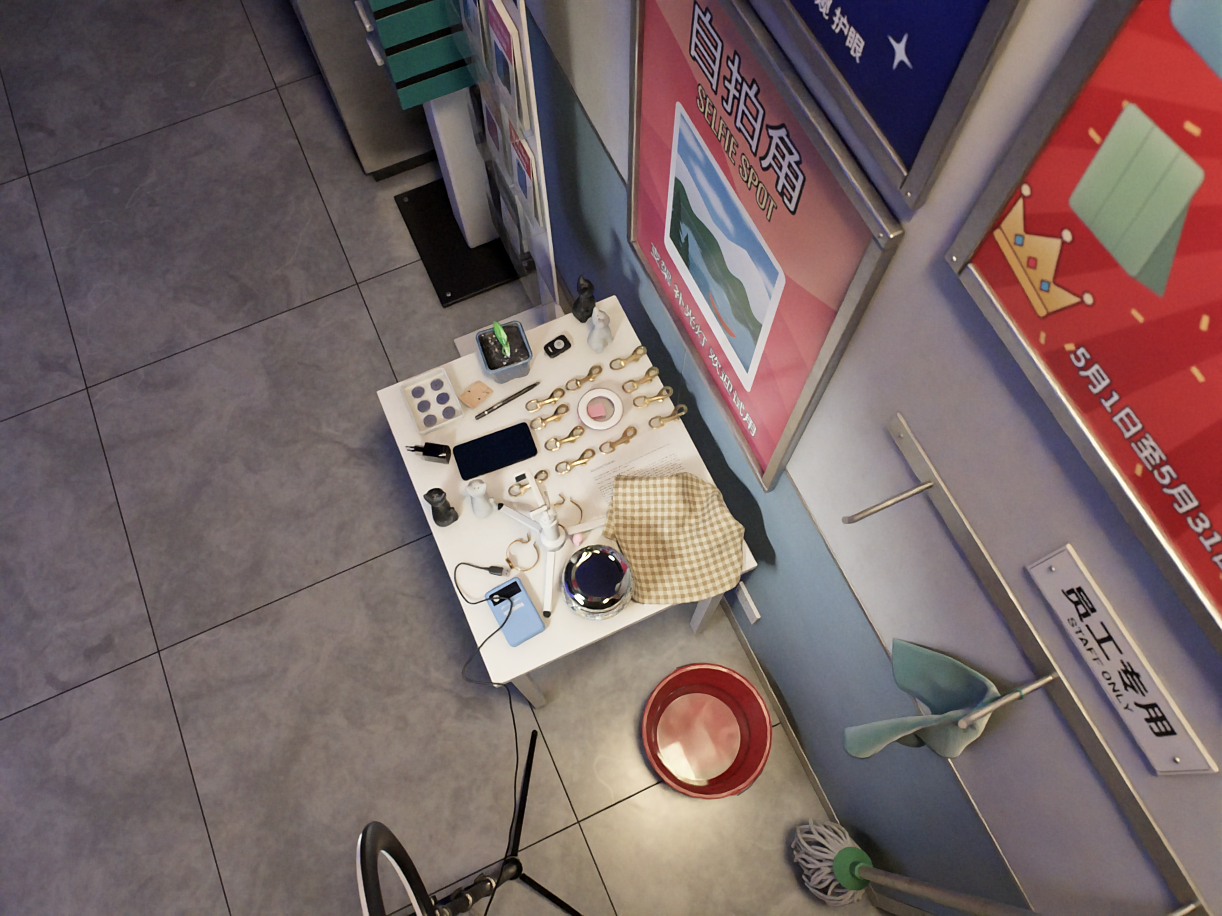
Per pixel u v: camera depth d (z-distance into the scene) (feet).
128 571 7.790
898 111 2.449
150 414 8.316
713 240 4.212
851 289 3.039
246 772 7.194
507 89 4.850
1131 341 1.986
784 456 4.408
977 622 3.293
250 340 8.579
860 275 2.941
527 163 5.342
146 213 9.107
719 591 5.215
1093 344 2.102
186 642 7.567
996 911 3.422
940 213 2.499
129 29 9.979
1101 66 1.767
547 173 7.215
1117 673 2.565
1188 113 1.631
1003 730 3.454
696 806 7.068
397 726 7.307
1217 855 2.492
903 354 3.010
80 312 8.708
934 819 4.643
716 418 5.457
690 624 7.477
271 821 7.063
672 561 5.277
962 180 2.351
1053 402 2.296
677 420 5.588
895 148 2.532
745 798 7.085
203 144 9.407
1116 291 1.968
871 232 2.844
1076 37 1.773
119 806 7.114
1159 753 2.530
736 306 4.280
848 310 3.122
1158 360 1.935
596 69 4.914
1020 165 2.063
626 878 6.891
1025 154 2.033
